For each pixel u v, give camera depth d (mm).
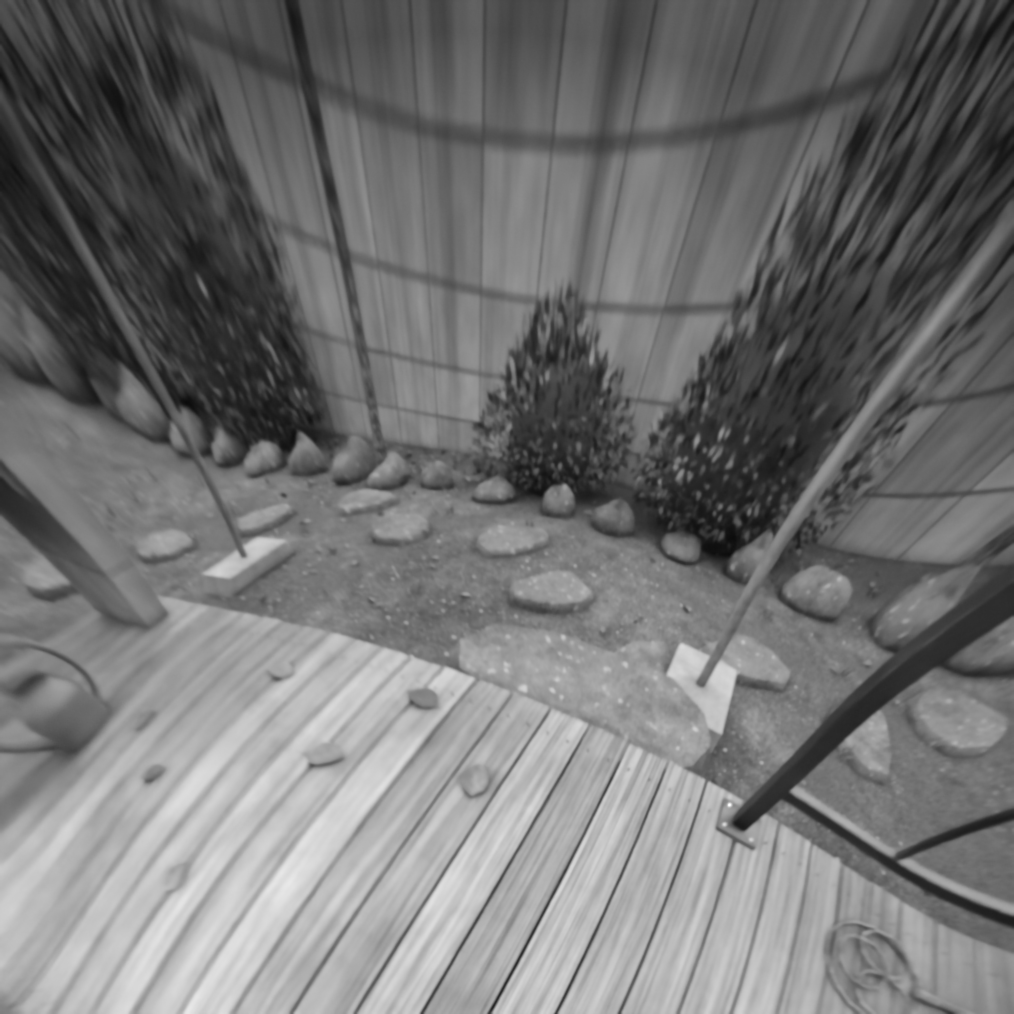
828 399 1414
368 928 735
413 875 771
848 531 1958
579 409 1759
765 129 1540
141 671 1036
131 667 1049
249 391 2294
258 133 2124
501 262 1887
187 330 2218
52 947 714
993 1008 660
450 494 2176
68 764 906
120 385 2616
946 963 694
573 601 1568
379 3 1791
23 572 1851
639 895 756
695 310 1727
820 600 1653
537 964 712
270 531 2042
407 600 1635
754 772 1296
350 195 2039
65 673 1060
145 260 2150
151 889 764
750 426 1418
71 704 847
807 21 1473
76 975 696
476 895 757
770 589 1811
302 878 770
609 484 2314
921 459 1754
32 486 813
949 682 1548
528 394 1775
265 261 2357
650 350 1825
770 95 1521
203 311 2165
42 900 756
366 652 1003
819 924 731
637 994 690
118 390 2690
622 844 794
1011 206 563
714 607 1687
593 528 1979
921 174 1407
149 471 2385
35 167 1057
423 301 2083
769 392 1395
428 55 1772
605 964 710
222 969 706
